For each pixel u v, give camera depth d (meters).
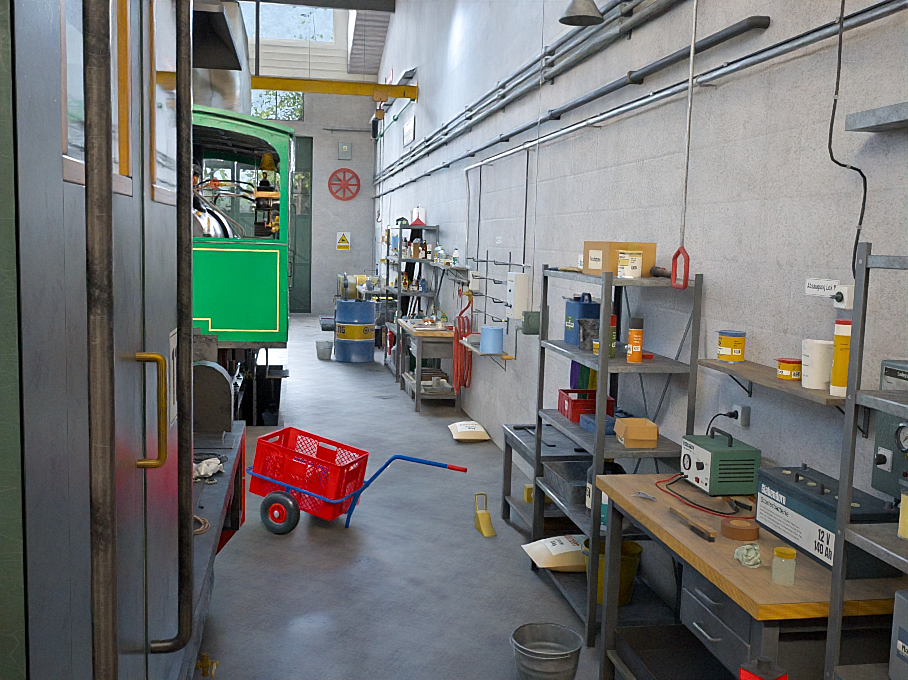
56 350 0.979
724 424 3.800
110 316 0.895
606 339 3.890
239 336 8.274
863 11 2.878
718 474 3.335
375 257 20.076
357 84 13.358
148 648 1.612
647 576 4.604
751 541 2.863
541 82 6.498
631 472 4.834
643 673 3.308
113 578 0.924
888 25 2.774
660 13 4.510
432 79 11.993
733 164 3.744
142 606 1.566
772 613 2.370
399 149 15.694
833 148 3.050
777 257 3.397
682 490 3.437
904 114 2.532
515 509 5.577
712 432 3.532
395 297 16.083
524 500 5.759
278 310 8.307
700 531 2.887
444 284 10.879
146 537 1.585
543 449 5.184
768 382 3.069
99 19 0.858
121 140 1.391
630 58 4.908
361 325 12.918
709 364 3.504
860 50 2.910
